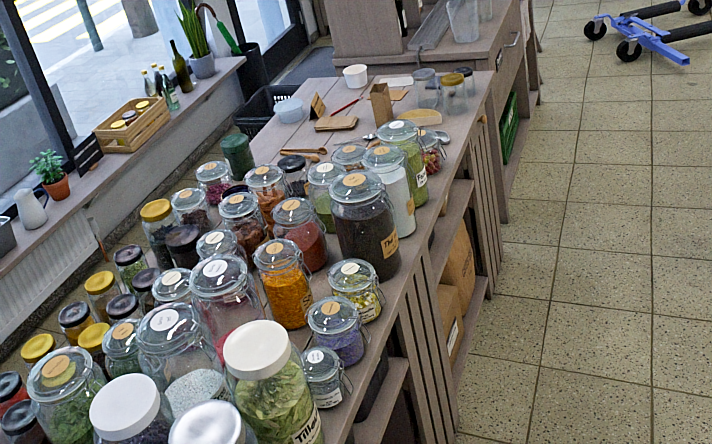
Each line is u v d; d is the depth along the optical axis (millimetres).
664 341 2014
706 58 3468
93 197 3150
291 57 5067
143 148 3261
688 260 2274
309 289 1397
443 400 1809
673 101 3186
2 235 2625
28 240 2705
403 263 1502
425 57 2512
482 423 1929
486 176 2300
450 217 2004
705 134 2885
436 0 2988
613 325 2115
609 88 3456
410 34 2739
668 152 2841
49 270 2875
